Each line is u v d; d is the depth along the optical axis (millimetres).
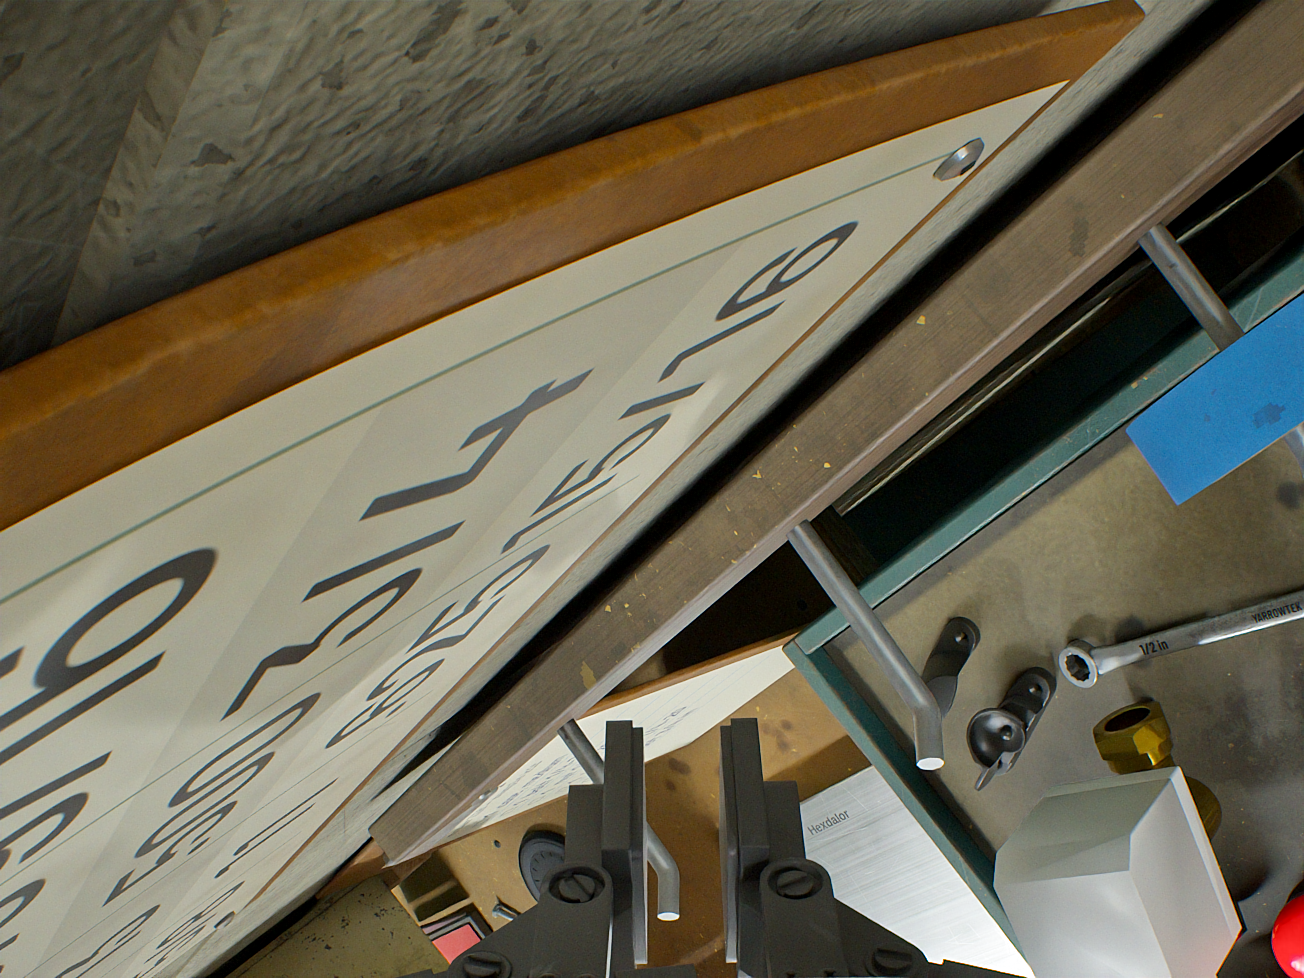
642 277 135
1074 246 305
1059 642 701
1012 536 688
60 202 86
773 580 955
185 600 124
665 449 241
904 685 440
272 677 180
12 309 93
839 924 245
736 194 132
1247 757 666
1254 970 724
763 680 956
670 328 163
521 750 520
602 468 215
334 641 189
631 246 123
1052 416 1150
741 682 918
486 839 1309
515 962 248
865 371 356
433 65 95
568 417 168
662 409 206
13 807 141
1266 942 711
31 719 120
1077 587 679
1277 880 689
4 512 82
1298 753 648
